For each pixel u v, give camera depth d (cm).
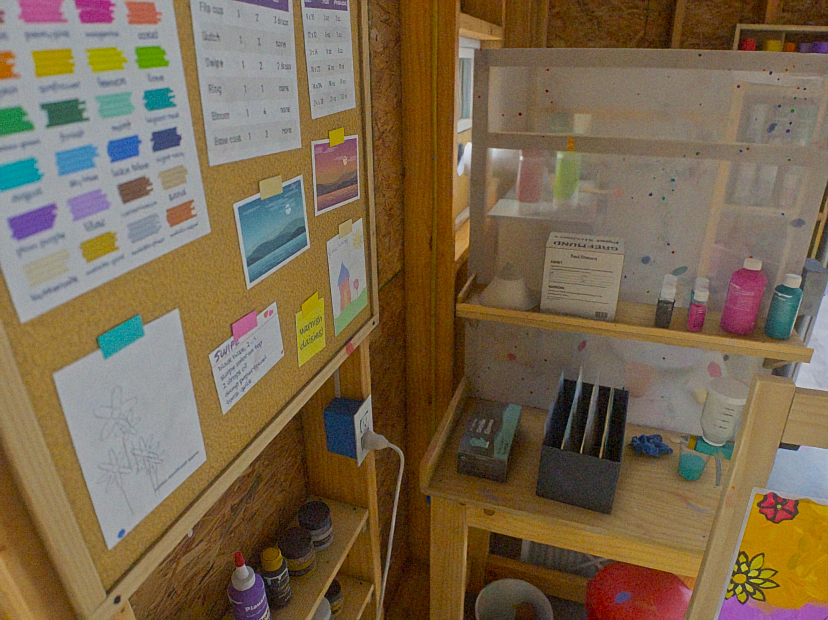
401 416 169.7
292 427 103.1
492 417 139.6
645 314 125.9
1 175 31.5
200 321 51.5
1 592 38.7
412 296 156.7
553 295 123.1
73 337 38.2
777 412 62.9
